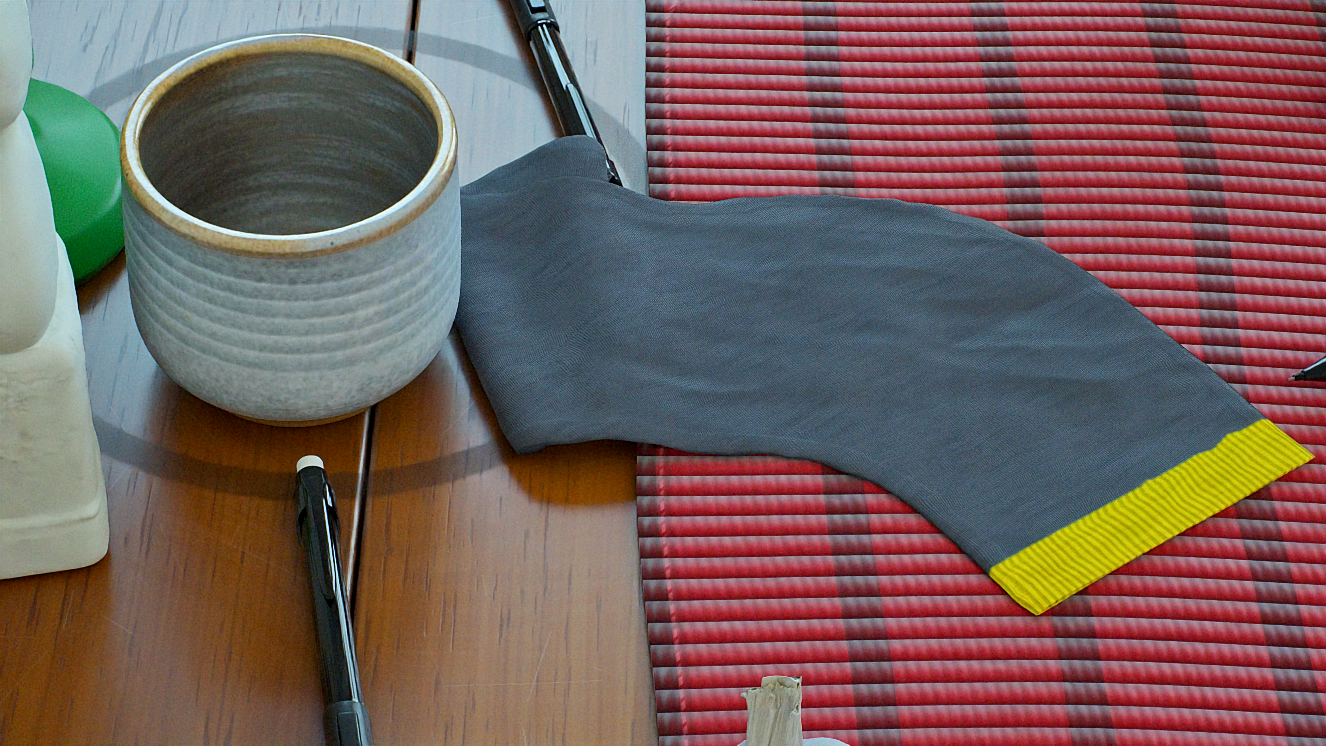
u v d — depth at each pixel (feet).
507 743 2.374
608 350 2.617
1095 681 2.432
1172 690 2.428
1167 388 2.654
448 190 2.506
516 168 2.808
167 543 2.507
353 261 2.447
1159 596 2.498
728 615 2.460
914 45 2.986
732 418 2.606
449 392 2.641
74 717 2.376
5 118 2.177
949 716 2.399
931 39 2.994
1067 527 2.538
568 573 2.500
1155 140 2.904
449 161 2.499
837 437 2.593
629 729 2.388
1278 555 2.534
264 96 2.634
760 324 2.688
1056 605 2.487
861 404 2.619
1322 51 3.004
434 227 2.499
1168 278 2.769
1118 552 2.520
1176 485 2.576
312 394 2.525
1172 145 2.900
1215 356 2.699
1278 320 2.735
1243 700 2.423
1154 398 2.646
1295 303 2.752
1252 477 2.586
